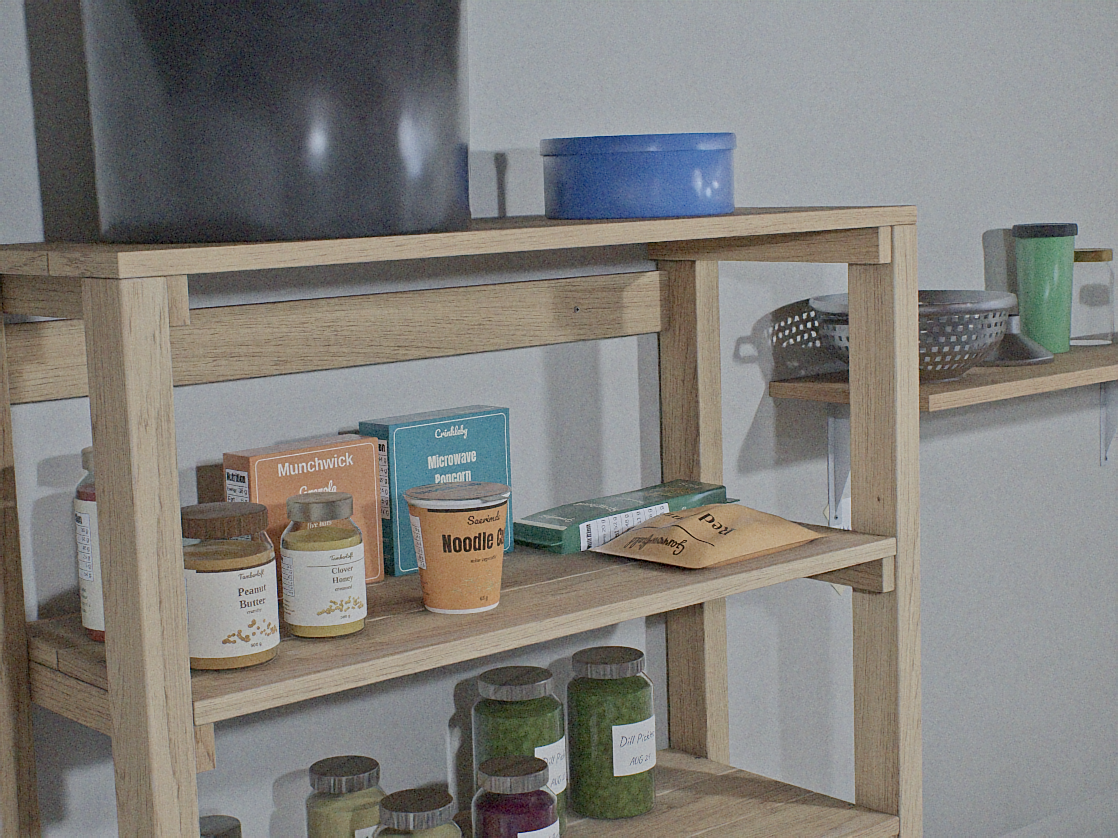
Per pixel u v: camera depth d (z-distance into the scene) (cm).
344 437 179.3
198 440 179.5
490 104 199.4
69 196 169.0
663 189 176.6
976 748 264.6
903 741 195.9
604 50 209.3
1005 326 224.3
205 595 147.0
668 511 198.3
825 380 229.8
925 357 236.1
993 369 235.4
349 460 176.6
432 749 201.0
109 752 175.9
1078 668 279.7
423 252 150.8
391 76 148.3
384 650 153.7
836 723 244.3
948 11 248.1
